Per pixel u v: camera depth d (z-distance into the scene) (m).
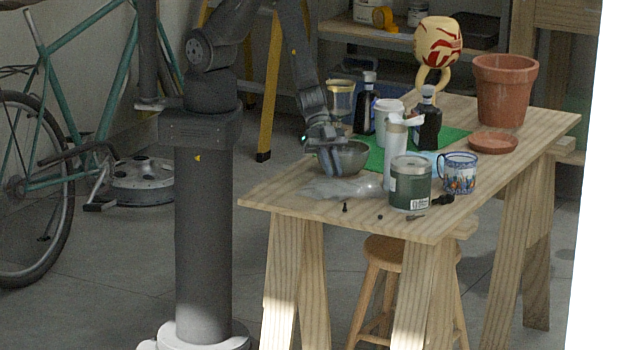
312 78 4.052
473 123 4.686
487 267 5.595
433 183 4.190
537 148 4.485
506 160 4.380
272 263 4.214
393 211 3.988
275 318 4.238
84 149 5.462
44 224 5.865
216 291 4.561
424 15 6.555
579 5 5.783
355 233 5.864
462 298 5.338
